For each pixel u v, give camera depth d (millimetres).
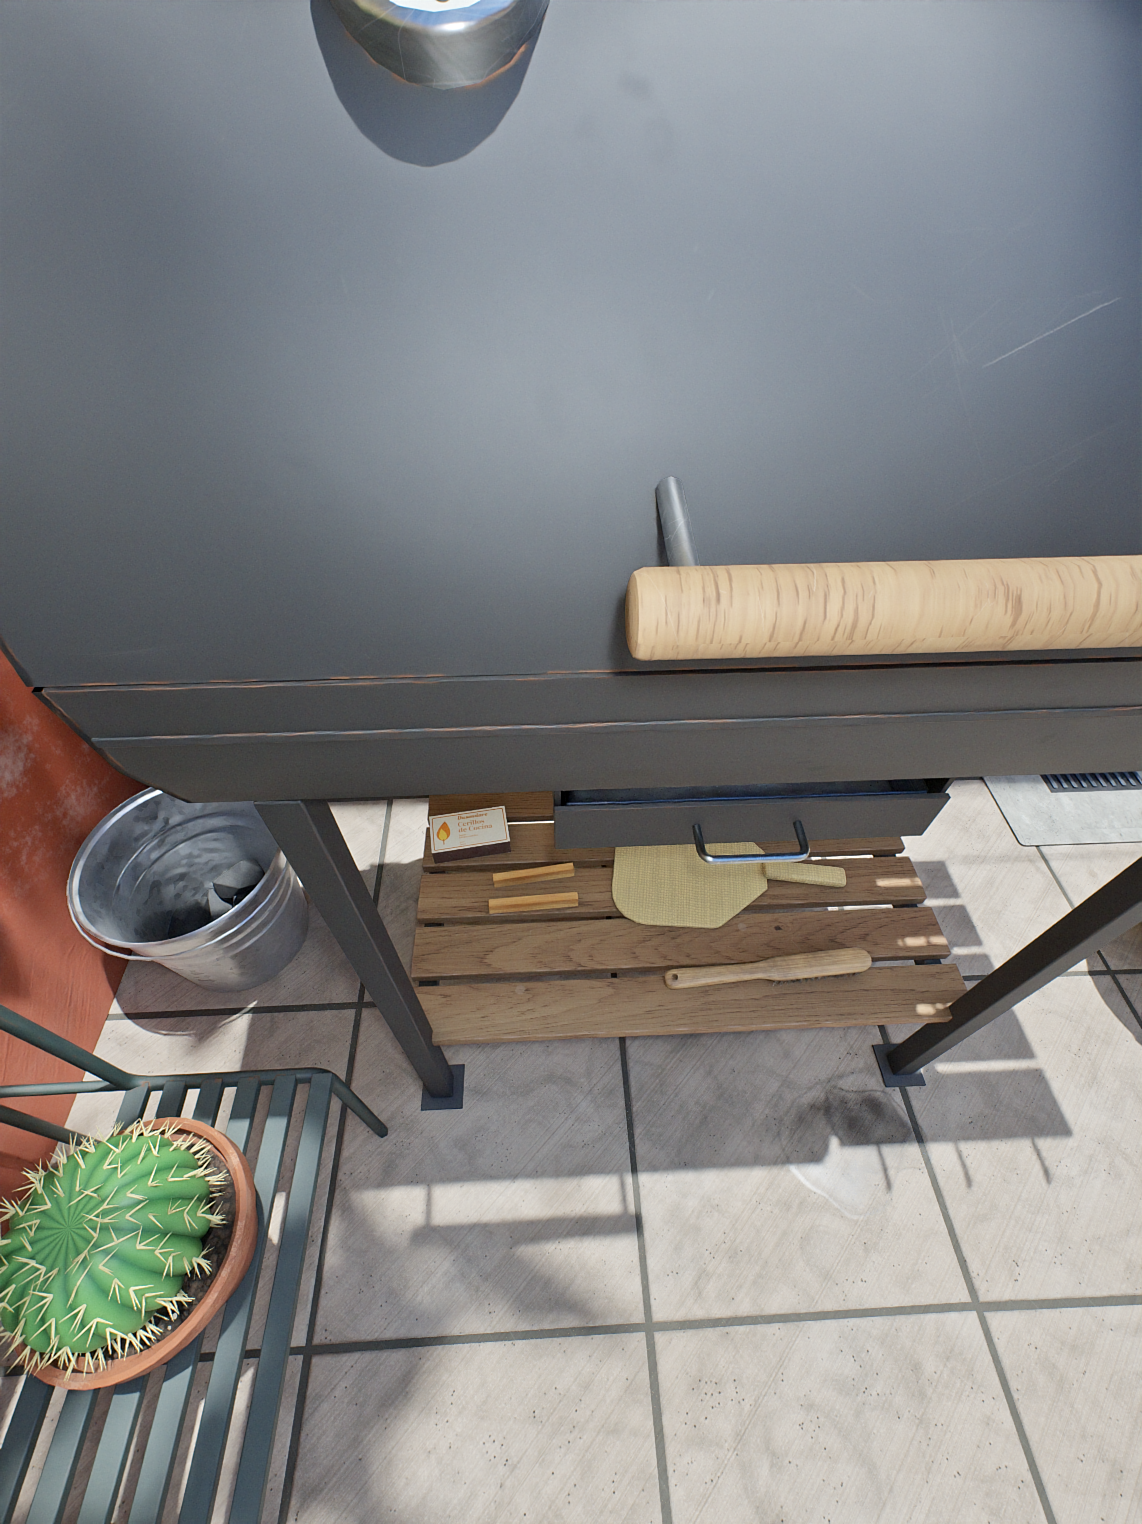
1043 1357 799
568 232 205
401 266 205
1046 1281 843
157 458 224
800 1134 944
